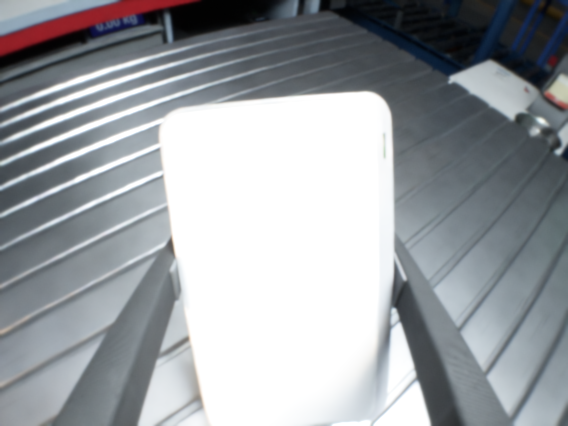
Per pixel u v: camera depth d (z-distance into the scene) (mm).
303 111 109
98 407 72
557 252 415
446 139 527
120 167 421
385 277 124
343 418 134
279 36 709
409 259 127
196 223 117
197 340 126
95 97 514
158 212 391
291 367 129
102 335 300
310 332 125
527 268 379
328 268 120
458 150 512
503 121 593
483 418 72
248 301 123
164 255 123
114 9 699
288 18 785
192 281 121
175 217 117
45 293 306
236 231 117
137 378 86
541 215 458
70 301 316
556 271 379
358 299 122
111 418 71
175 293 124
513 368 298
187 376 276
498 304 344
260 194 114
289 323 124
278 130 110
